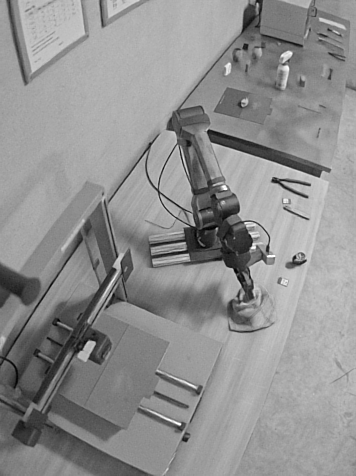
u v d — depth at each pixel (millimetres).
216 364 1006
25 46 682
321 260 2115
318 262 2107
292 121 1618
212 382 977
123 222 1287
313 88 1799
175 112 989
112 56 1034
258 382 973
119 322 930
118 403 814
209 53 1824
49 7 685
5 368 988
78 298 1027
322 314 1920
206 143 970
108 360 873
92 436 814
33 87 783
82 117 1023
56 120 917
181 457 860
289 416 1618
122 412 802
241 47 2050
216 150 1494
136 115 1337
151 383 842
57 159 988
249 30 2218
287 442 1545
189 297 1125
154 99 1428
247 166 1441
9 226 890
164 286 1146
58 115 917
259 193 1361
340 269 2078
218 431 899
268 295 1080
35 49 718
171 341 957
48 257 599
